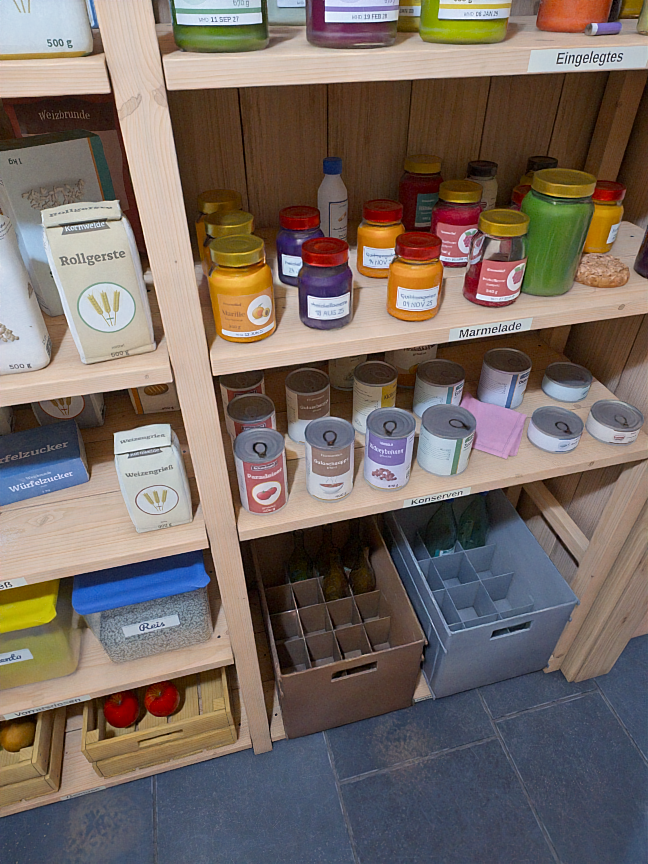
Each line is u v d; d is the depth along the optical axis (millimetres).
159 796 1242
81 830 1193
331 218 822
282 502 833
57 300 691
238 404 864
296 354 646
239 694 1326
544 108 943
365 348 665
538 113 946
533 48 509
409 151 929
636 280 778
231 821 1205
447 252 794
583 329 1182
